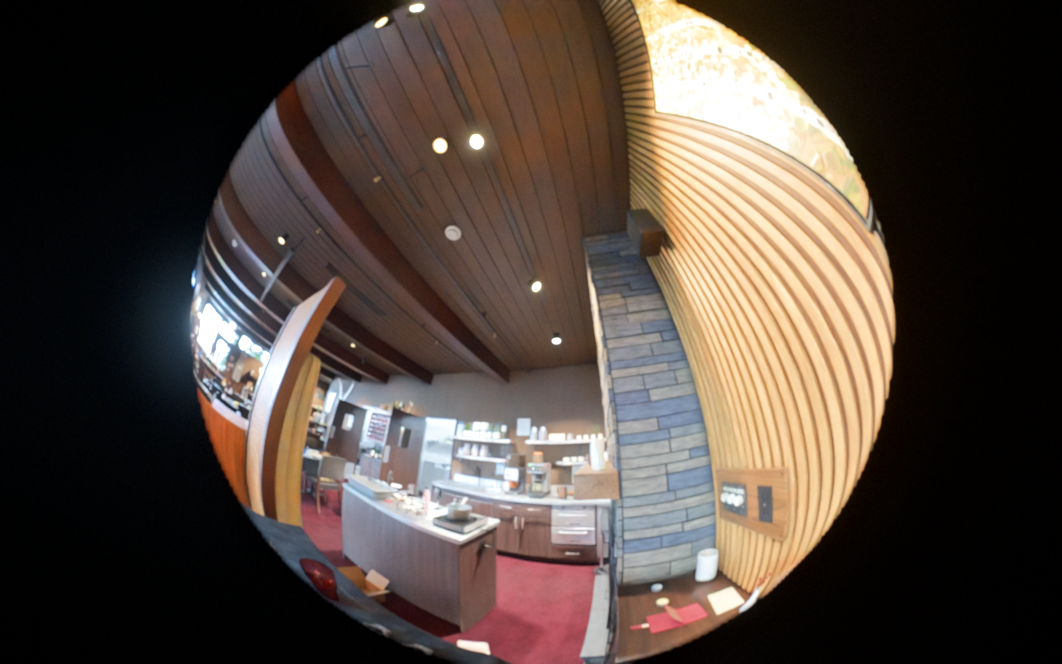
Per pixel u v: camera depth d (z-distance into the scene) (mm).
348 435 3711
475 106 821
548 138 1015
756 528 232
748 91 124
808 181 140
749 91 121
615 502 727
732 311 516
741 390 469
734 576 188
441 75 616
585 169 1179
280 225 1121
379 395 4521
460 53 516
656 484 646
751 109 153
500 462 2866
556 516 1972
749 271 398
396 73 518
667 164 664
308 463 1595
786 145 130
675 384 856
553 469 2839
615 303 1202
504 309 2467
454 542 850
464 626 417
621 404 884
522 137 1009
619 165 1132
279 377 368
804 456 187
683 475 630
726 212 429
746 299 434
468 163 1132
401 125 830
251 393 2583
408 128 859
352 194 1128
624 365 978
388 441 2921
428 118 835
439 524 1003
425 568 732
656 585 347
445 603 549
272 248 1285
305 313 589
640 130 785
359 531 892
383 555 772
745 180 318
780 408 299
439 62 542
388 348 3332
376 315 2574
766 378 361
